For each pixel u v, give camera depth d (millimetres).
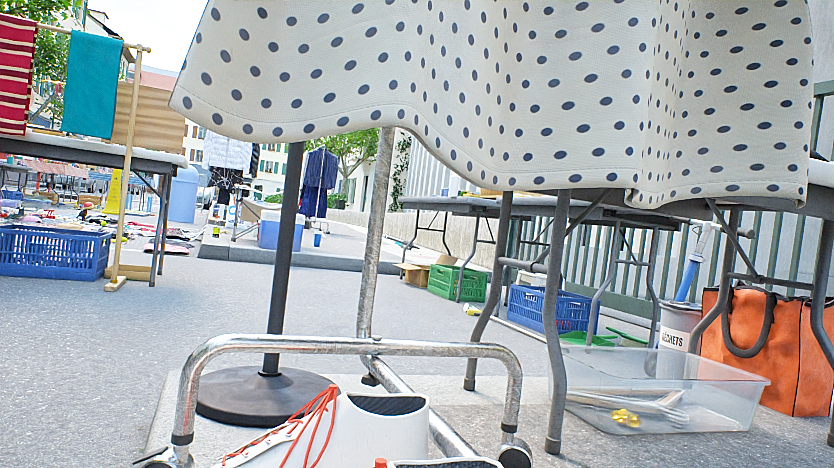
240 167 7501
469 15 361
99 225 6198
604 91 408
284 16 374
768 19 488
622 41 403
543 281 3989
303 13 378
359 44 361
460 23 360
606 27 410
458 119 365
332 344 740
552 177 428
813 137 2731
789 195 469
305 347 726
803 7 474
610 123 405
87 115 2539
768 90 483
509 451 850
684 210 1578
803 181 465
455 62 361
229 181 7620
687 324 1860
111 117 2568
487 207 4062
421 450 508
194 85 311
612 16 408
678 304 2067
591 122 413
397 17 347
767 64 485
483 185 396
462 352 815
